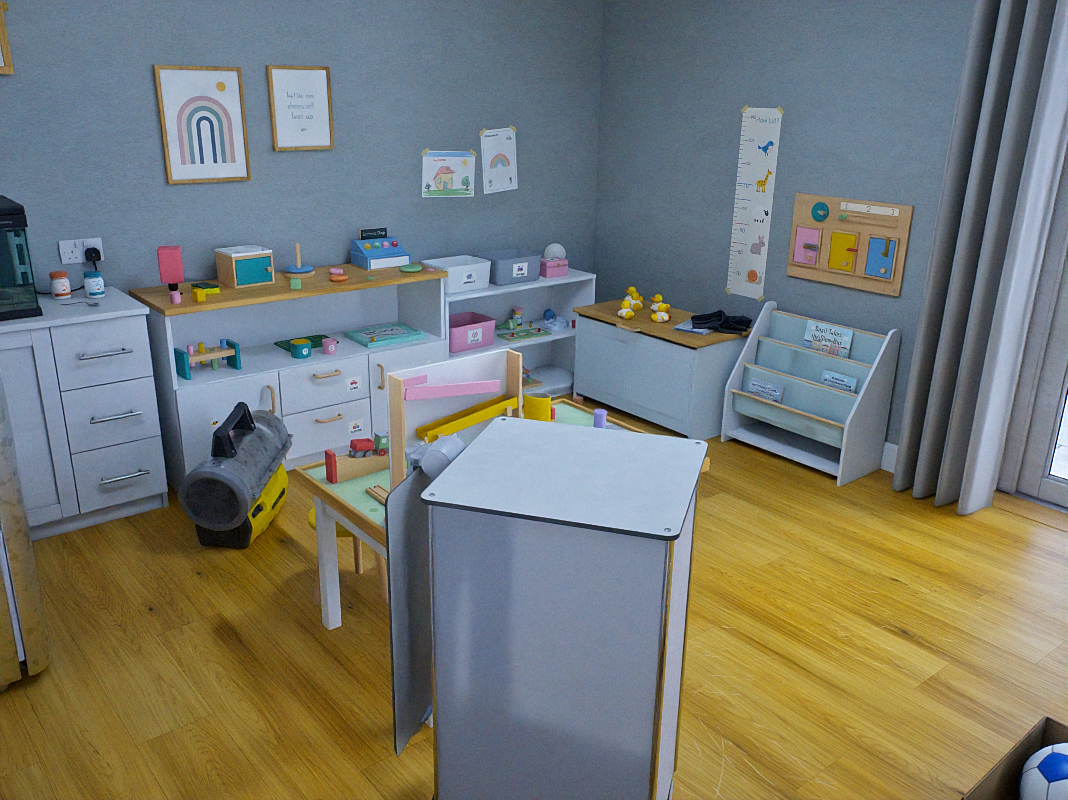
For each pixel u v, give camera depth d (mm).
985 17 3139
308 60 3802
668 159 4546
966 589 3027
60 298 3320
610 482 1665
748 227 4251
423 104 4187
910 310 3718
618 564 1539
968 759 2276
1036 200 3164
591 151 4889
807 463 3892
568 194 4869
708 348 4064
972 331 3349
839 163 3833
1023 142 3174
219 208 3735
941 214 3346
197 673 2549
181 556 3157
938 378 3481
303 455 3803
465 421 2269
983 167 3231
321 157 3949
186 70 3504
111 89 3378
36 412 3117
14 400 3065
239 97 3652
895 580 3072
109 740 2296
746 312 4358
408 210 4286
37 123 3262
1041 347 3524
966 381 3415
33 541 3247
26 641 2441
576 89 4714
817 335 3978
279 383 3651
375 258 3975
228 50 3595
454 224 4467
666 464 1747
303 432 3774
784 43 3924
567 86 4673
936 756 2283
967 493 3488
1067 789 1800
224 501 3087
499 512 1552
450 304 4545
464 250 4545
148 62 3431
